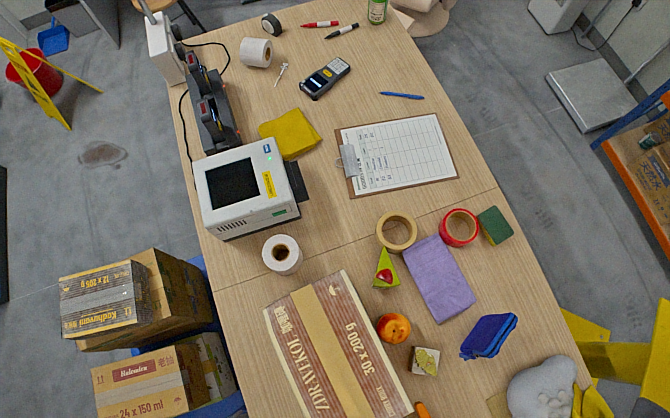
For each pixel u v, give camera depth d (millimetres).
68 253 1798
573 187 1905
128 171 1962
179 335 1510
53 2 2162
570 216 1847
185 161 1019
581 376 807
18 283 1739
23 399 1537
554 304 871
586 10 2223
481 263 911
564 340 839
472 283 894
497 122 2048
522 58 2221
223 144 957
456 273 895
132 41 2313
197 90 1002
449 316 854
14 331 1651
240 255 924
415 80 1108
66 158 2001
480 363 827
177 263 1387
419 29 2257
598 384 1549
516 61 2211
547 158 1967
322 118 1061
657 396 864
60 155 2009
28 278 1749
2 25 2113
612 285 1713
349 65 1098
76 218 1868
